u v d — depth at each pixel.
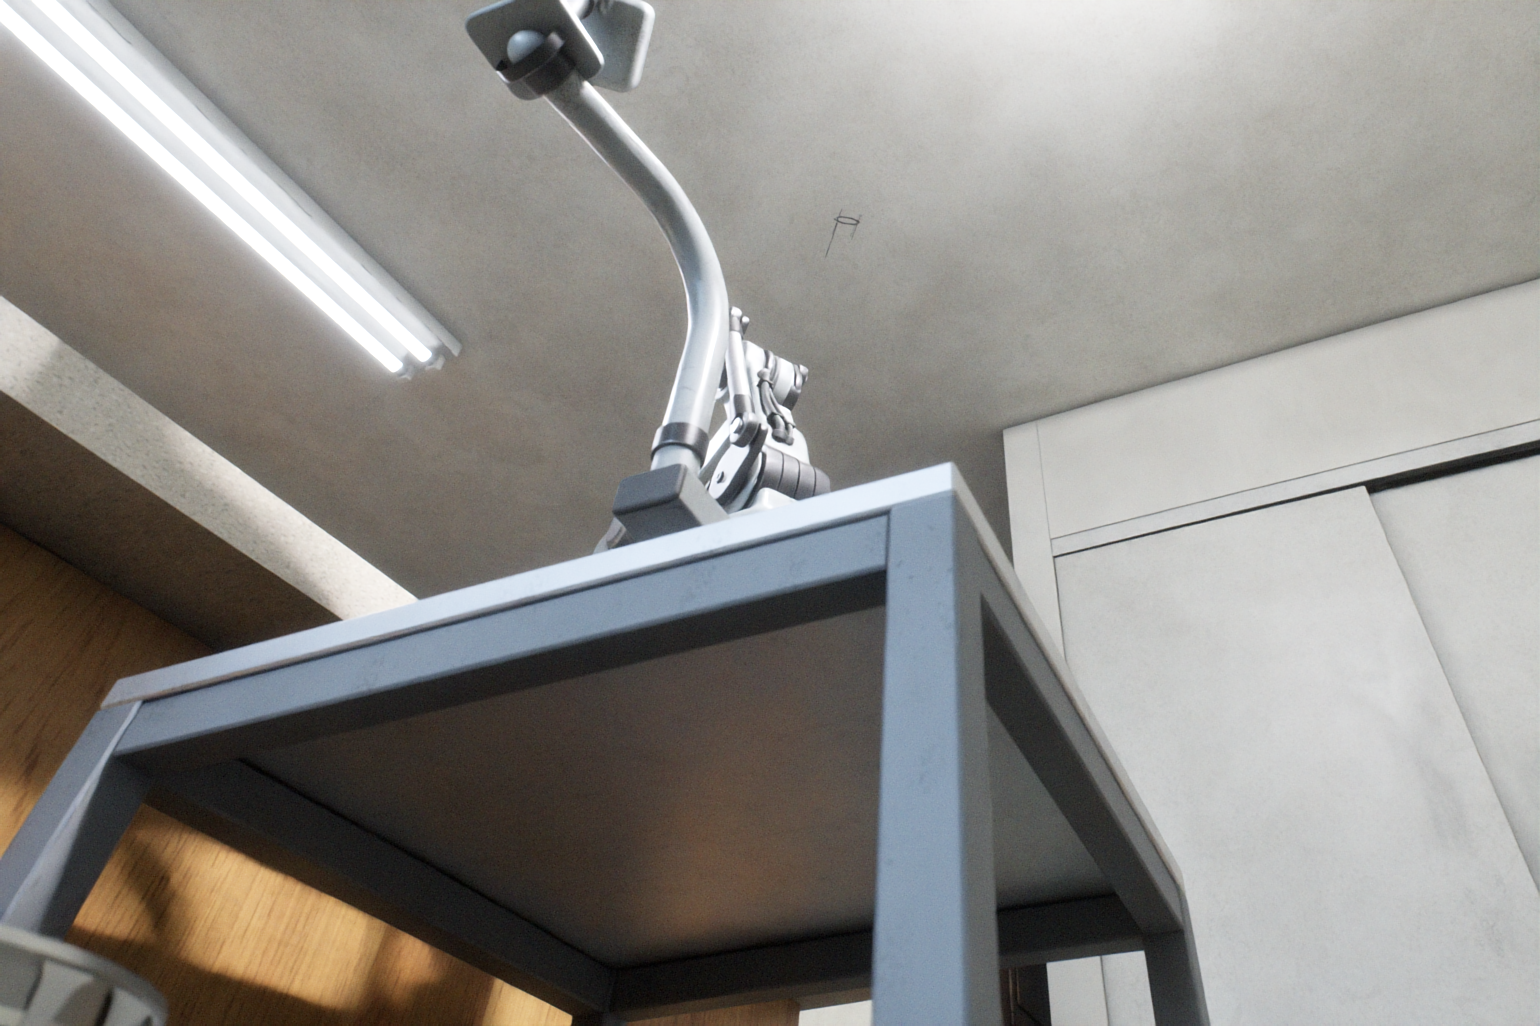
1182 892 0.643
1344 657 2.002
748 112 2.146
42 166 2.236
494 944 0.640
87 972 0.242
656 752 0.528
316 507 3.003
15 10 1.960
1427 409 2.312
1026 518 2.545
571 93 0.609
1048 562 2.424
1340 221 2.339
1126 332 2.564
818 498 0.415
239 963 0.582
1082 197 2.291
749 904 0.661
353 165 2.234
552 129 2.174
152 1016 0.261
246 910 0.594
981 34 2.031
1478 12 2.010
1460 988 1.584
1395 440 2.288
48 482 0.520
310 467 2.887
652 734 0.515
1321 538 2.200
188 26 2.025
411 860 0.600
